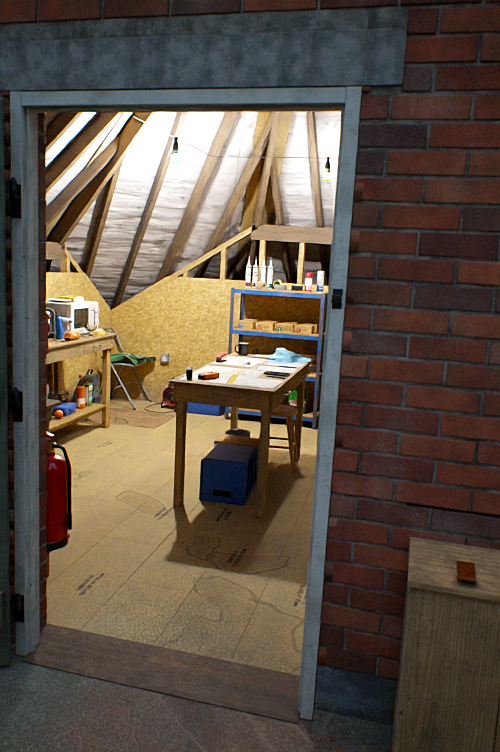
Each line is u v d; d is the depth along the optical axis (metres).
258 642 2.558
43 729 2.030
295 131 5.458
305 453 5.207
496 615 1.737
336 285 1.897
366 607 2.025
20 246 2.137
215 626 2.654
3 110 1.999
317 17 1.802
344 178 1.845
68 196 5.240
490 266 1.781
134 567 3.125
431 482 1.917
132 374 6.826
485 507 1.887
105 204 5.550
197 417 6.222
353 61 1.789
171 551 3.319
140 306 6.685
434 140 1.771
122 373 6.853
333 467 1.983
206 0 1.866
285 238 6.213
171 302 6.593
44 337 2.394
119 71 1.960
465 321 1.822
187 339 6.610
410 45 1.748
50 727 2.041
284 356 4.823
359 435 1.949
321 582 2.051
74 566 3.103
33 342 2.228
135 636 2.554
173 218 6.069
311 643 2.092
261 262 6.309
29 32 2.021
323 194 5.965
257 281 6.000
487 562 1.840
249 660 2.438
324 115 5.273
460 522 1.912
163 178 5.486
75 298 5.367
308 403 6.393
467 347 1.832
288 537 3.571
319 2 1.795
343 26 1.788
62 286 5.787
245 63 1.863
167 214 5.992
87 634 2.550
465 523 1.909
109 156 5.101
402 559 1.974
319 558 2.041
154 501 3.994
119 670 2.331
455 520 1.915
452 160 1.766
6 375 2.140
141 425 5.808
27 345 2.215
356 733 2.064
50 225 5.603
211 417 6.253
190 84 1.912
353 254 1.876
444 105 1.752
